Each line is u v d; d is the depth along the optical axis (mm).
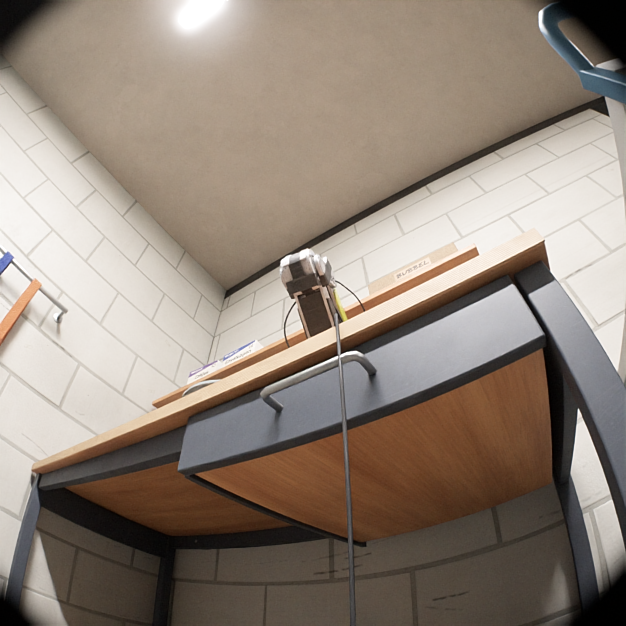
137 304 1652
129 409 1355
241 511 843
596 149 1132
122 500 883
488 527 662
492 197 1397
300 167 1834
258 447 399
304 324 697
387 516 592
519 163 1423
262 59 1430
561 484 566
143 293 1718
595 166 1087
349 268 1703
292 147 1757
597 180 1043
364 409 349
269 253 2203
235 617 825
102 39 1250
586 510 528
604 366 222
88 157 1676
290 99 1579
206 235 2116
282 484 475
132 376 1447
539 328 280
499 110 1521
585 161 1142
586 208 1018
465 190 1550
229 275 2313
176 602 962
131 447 606
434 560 683
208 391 512
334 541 872
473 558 629
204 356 1929
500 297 330
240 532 997
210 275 2313
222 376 1296
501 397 338
